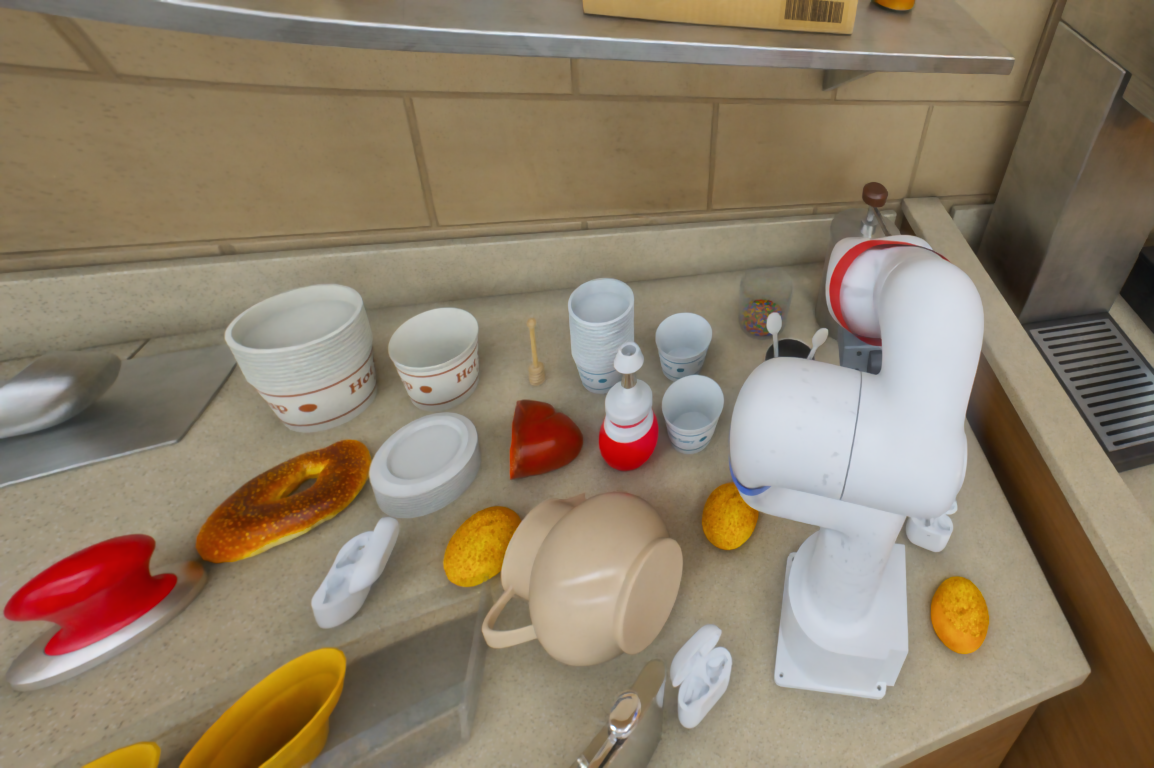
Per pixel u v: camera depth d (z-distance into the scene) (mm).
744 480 462
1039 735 944
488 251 988
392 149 879
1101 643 814
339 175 876
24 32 744
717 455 901
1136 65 928
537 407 851
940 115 1185
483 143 917
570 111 935
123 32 752
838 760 677
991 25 1116
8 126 781
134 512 769
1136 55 928
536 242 1008
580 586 627
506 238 996
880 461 424
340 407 826
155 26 503
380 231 935
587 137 965
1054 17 1156
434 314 888
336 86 819
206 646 692
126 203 835
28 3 490
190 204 849
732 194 1114
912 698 730
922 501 429
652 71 945
